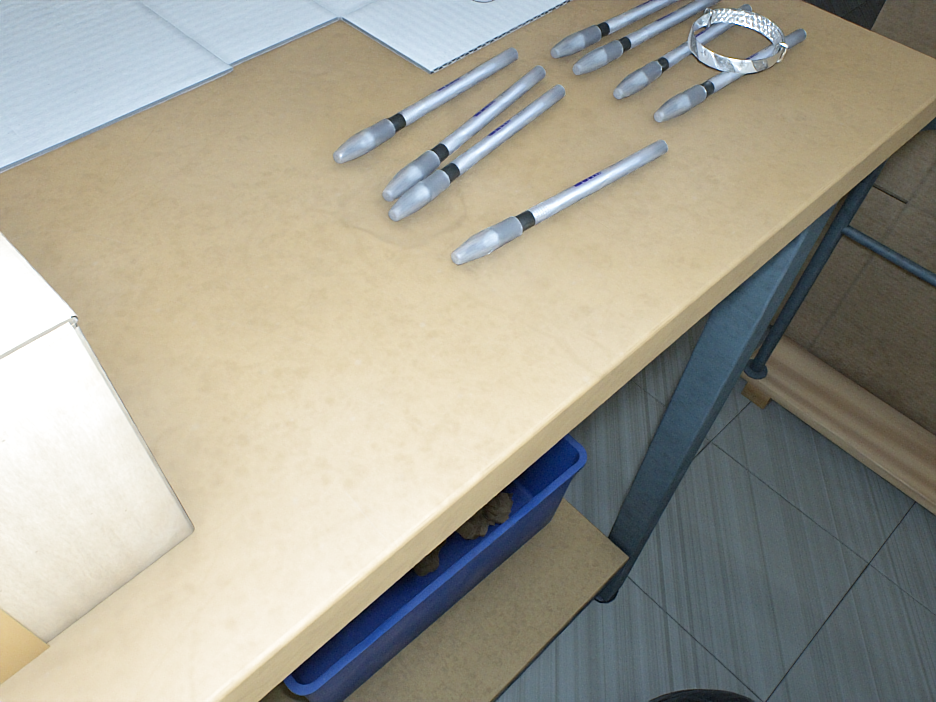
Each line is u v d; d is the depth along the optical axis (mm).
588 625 1130
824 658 1116
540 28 494
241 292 342
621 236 375
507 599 947
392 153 408
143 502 236
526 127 427
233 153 402
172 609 253
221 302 338
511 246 367
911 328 1216
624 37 473
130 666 242
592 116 436
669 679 1088
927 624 1153
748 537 1229
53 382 182
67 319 177
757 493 1279
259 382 312
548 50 478
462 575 851
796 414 1314
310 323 332
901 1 1006
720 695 859
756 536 1230
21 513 201
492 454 295
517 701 1061
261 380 312
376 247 363
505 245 368
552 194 392
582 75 462
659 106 445
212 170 393
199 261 353
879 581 1192
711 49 486
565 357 326
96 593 247
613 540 1009
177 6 486
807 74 472
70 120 410
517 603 945
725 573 1189
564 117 434
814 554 1215
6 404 176
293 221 372
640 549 1024
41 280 184
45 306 178
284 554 267
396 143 413
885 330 1251
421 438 298
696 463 1310
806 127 437
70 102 420
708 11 479
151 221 368
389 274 352
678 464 804
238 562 264
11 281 183
